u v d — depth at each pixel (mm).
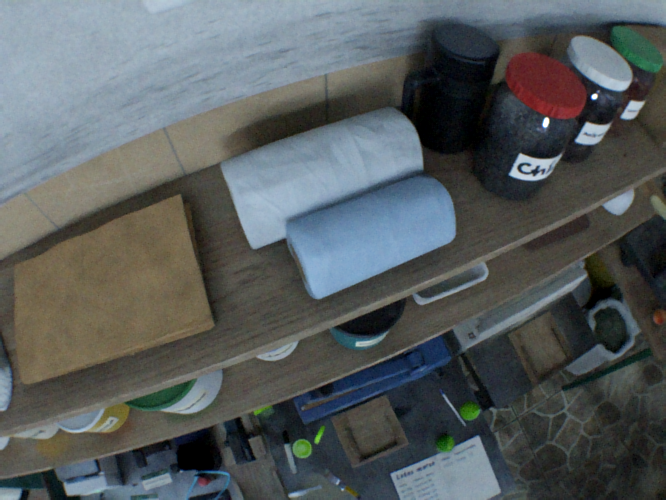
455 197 491
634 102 471
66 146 387
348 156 406
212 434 1102
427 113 474
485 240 463
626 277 1299
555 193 494
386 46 462
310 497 1019
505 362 1247
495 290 796
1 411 364
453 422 1109
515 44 530
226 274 449
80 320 402
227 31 366
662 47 491
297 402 1091
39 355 379
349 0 386
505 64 564
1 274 451
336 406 1085
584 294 1881
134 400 544
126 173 466
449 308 782
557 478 1695
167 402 543
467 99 427
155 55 353
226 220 481
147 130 428
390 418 1087
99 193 470
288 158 399
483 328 1159
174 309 408
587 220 865
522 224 472
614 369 1461
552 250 834
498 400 1190
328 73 469
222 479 1040
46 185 414
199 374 409
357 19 412
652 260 1190
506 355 1257
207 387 641
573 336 1273
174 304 410
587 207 485
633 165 521
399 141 415
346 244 381
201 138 476
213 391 682
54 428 647
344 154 406
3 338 409
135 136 427
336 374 729
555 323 1280
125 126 408
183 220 453
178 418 689
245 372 732
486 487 1004
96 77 339
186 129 454
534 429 1833
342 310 429
